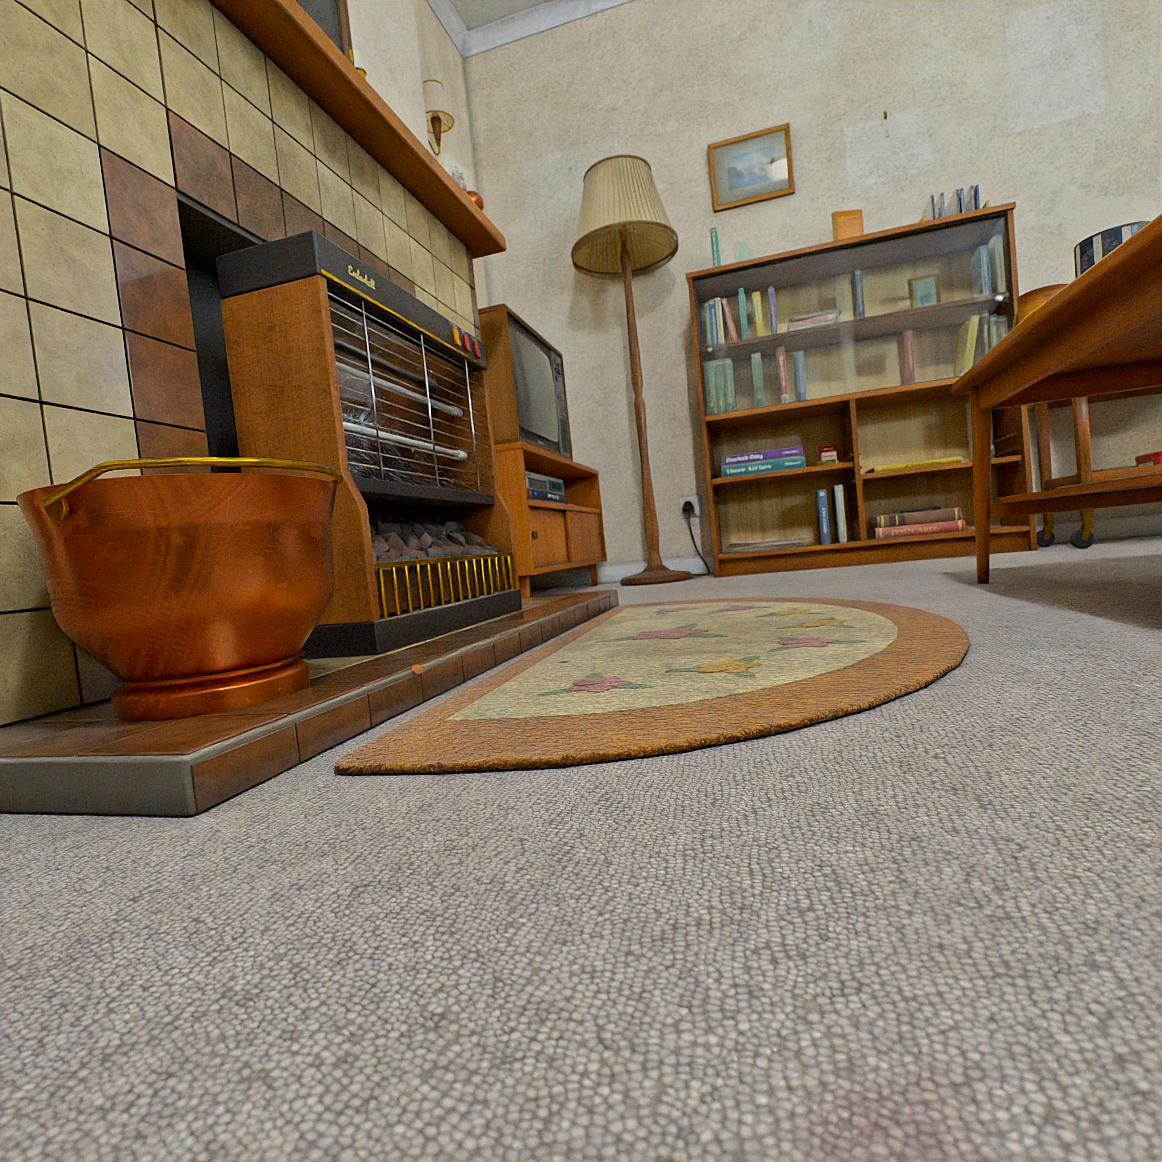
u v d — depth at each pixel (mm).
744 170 2656
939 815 338
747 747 477
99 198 750
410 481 1121
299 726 552
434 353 1221
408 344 1135
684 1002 220
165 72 854
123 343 764
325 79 1115
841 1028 202
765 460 2492
